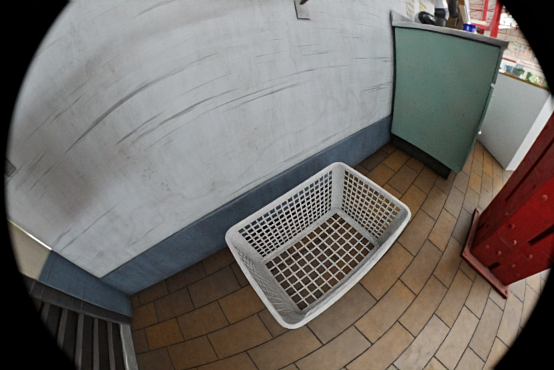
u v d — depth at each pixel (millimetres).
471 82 357
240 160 576
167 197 481
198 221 588
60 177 192
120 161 328
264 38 380
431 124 702
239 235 547
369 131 889
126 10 132
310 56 487
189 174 493
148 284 573
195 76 352
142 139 349
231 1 260
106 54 165
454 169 661
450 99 513
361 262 589
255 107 502
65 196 217
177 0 189
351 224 723
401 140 987
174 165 449
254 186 669
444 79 485
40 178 139
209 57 341
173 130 396
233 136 516
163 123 368
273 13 336
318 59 508
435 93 579
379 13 471
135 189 396
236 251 473
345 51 536
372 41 562
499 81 485
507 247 223
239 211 674
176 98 355
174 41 260
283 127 598
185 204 535
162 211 491
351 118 769
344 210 755
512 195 240
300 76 517
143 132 342
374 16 474
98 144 259
